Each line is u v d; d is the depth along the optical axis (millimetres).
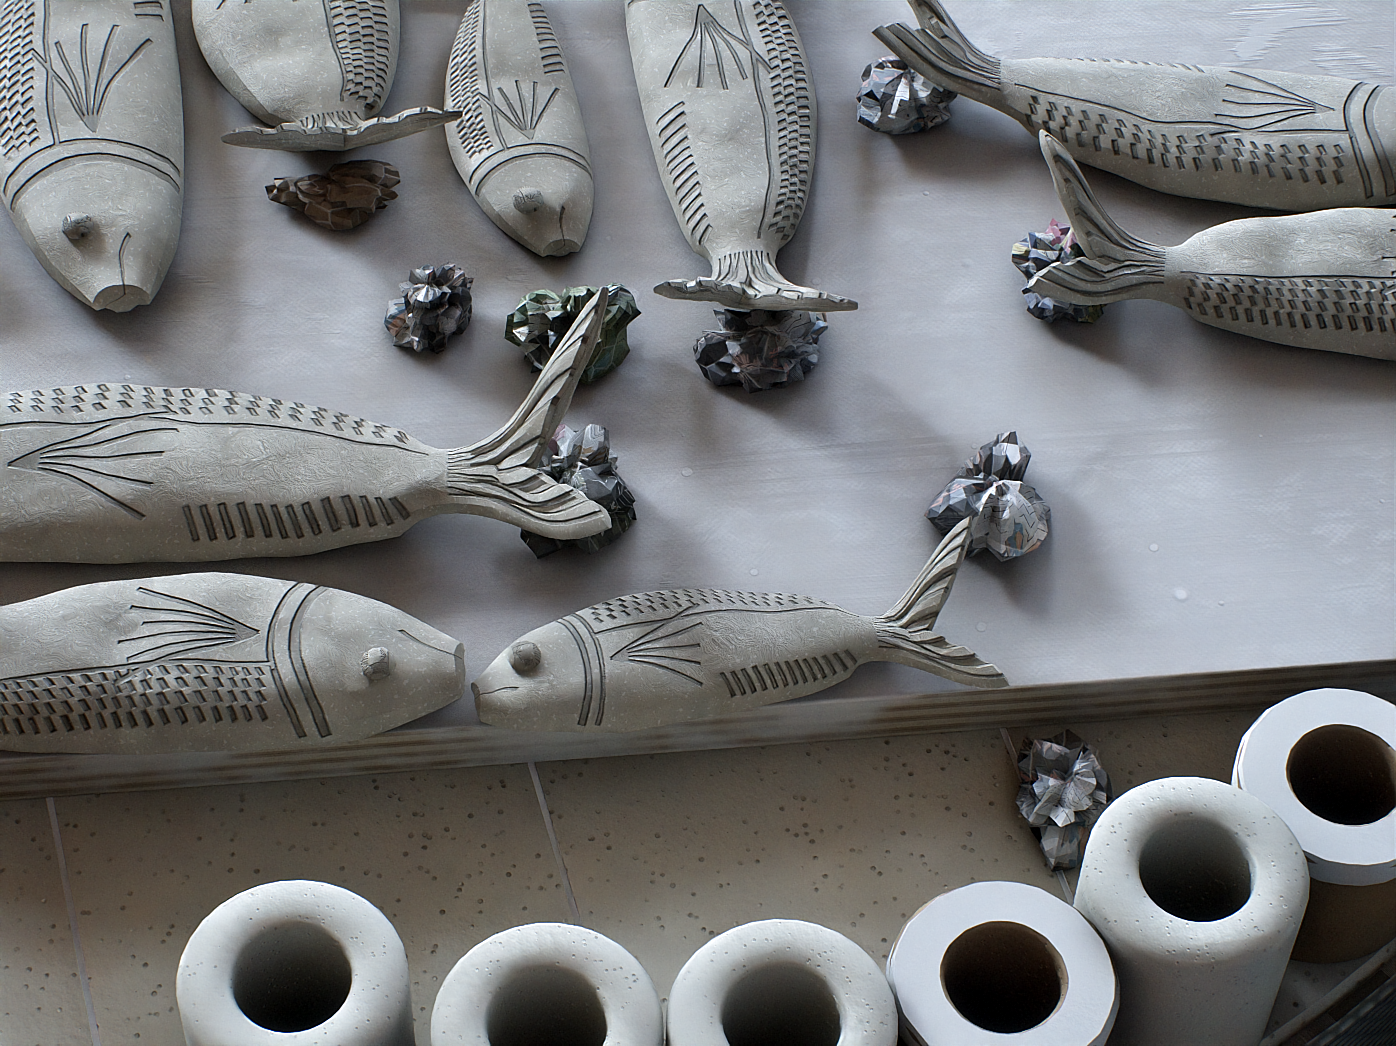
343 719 777
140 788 796
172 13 928
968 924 716
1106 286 849
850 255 879
